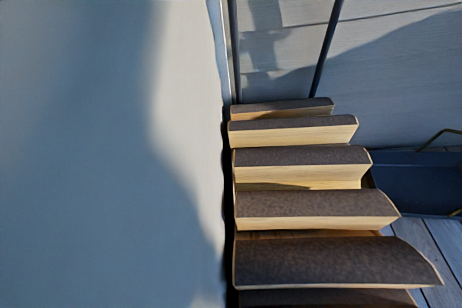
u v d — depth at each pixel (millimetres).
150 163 170
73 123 89
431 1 727
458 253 1066
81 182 89
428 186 1206
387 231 1123
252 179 654
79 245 86
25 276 68
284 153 615
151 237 160
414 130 1234
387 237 536
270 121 681
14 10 75
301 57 842
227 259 629
